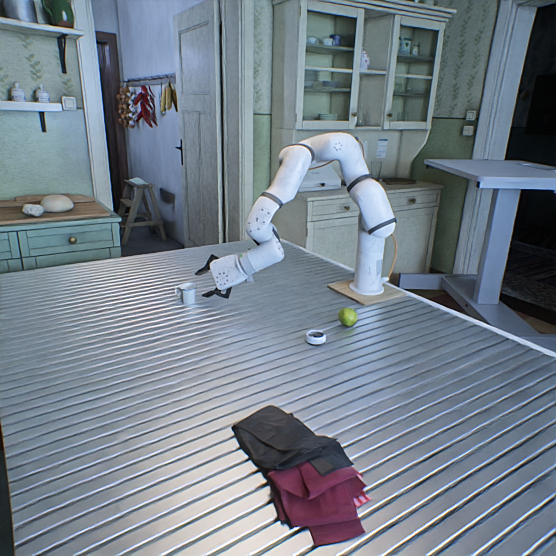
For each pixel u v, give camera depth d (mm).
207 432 948
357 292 1665
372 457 894
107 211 2397
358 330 1405
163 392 1074
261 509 772
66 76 2546
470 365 1232
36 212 2220
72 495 791
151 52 4834
